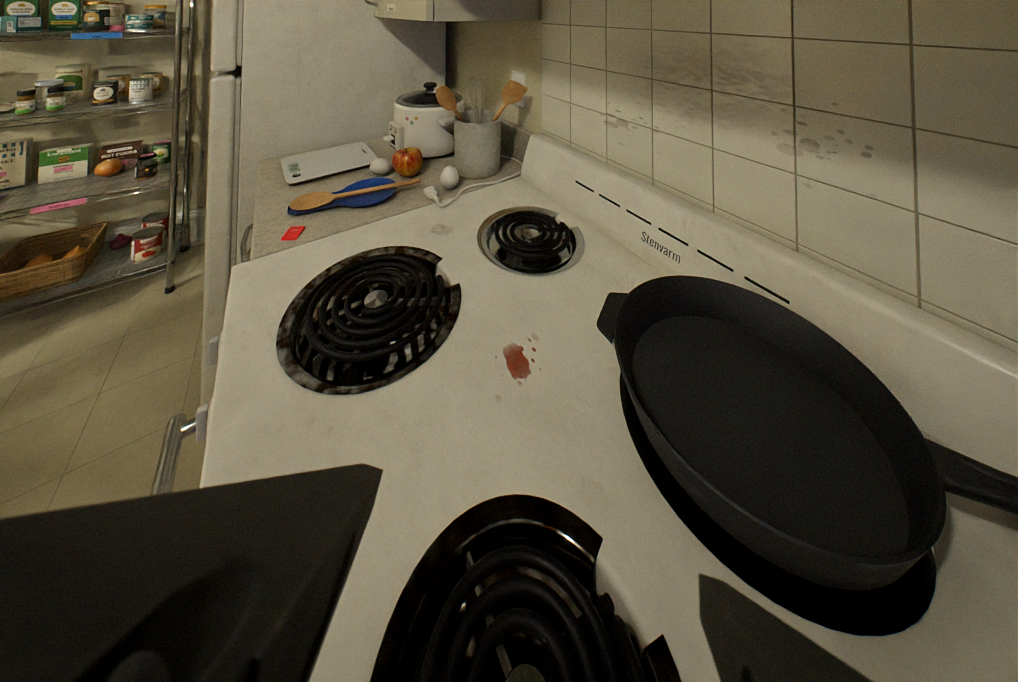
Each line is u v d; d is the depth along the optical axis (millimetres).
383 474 323
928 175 388
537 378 407
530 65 991
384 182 833
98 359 1220
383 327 457
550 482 318
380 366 441
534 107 972
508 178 883
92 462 944
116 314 1398
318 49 1111
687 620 246
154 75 1663
